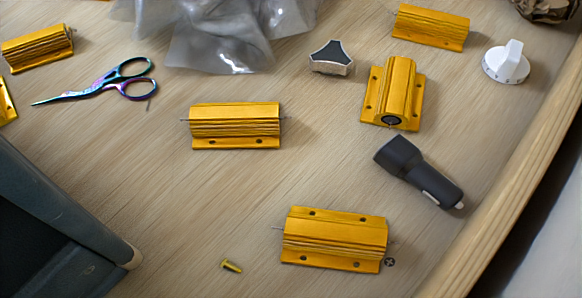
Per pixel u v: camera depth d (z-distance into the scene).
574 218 0.219
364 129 0.368
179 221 0.330
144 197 0.340
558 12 0.404
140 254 0.297
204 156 0.357
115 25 0.434
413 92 0.381
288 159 0.355
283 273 0.310
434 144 0.360
